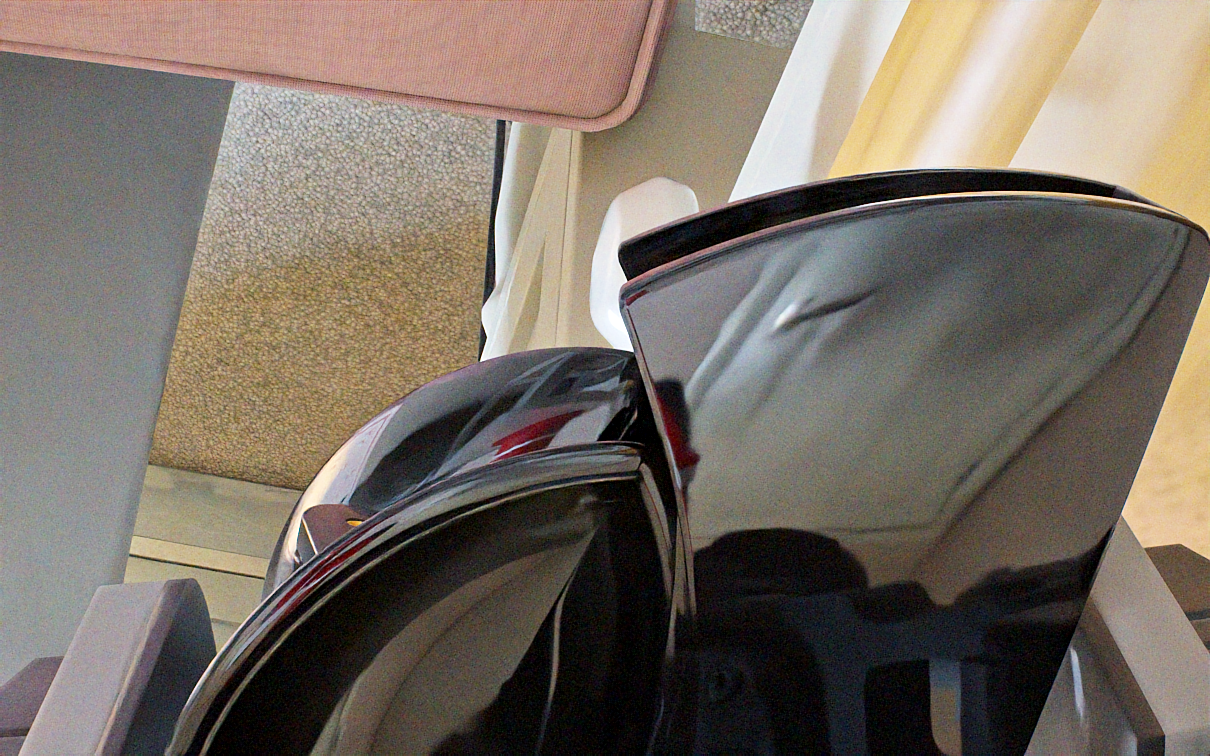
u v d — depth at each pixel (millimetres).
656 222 341
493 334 887
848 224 114
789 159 374
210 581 1620
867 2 335
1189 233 114
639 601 115
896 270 113
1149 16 206
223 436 1634
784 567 111
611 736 119
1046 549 112
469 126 1320
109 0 606
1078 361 112
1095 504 113
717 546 111
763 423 111
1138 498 282
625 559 116
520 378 138
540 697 121
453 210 1390
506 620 120
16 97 940
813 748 112
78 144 973
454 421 138
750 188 410
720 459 111
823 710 112
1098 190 128
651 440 137
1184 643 110
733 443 111
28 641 845
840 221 114
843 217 114
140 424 957
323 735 120
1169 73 213
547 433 135
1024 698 113
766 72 745
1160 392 113
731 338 112
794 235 114
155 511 1646
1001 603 112
